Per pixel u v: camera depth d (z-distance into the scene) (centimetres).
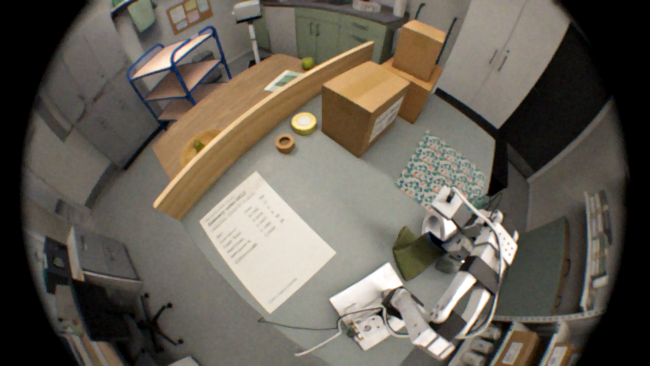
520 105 114.9
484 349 67.0
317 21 152.4
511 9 38.6
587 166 50.2
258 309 36.7
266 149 53.8
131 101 114.5
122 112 110.8
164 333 90.6
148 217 132.1
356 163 52.5
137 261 113.6
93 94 65.0
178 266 117.7
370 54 71.7
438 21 117.0
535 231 101.5
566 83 47.5
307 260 41.9
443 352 12.4
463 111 104.5
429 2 104.1
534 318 43.5
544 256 75.9
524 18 35.3
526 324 59.9
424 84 46.8
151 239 124.1
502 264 13.6
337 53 177.6
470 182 51.1
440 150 55.6
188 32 141.7
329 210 46.9
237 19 117.6
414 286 39.4
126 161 144.7
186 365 70.4
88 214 122.0
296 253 42.5
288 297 38.3
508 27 53.6
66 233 96.3
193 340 93.5
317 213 46.5
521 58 63.9
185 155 65.2
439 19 114.3
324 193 48.7
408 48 41.3
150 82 145.8
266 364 92.8
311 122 54.9
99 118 85.8
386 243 43.8
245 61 231.4
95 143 93.0
